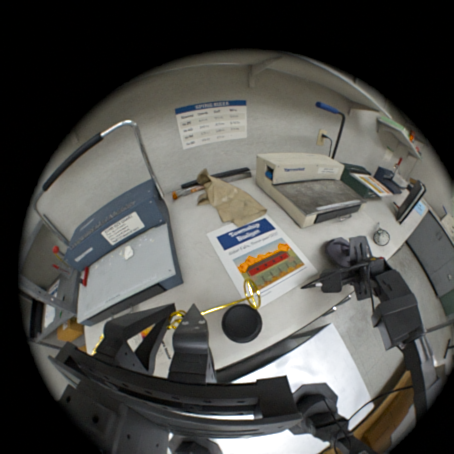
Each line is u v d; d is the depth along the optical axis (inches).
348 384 13.76
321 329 18.88
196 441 10.28
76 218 14.07
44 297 7.52
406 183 31.31
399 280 5.57
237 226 17.83
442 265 35.80
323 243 16.71
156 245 13.62
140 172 16.73
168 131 13.32
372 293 7.12
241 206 19.41
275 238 16.87
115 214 10.68
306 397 13.16
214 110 12.94
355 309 47.10
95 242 11.09
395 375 31.13
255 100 12.79
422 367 2.32
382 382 31.39
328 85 7.91
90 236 10.13
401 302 4.87
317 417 9.55
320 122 18.30
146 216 13.05
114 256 13.25
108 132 4.84
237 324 8.58
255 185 22.89
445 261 32.70
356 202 17.87
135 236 14.50
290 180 18.73
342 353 16.07
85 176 10.36
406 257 59.65
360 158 30.20
